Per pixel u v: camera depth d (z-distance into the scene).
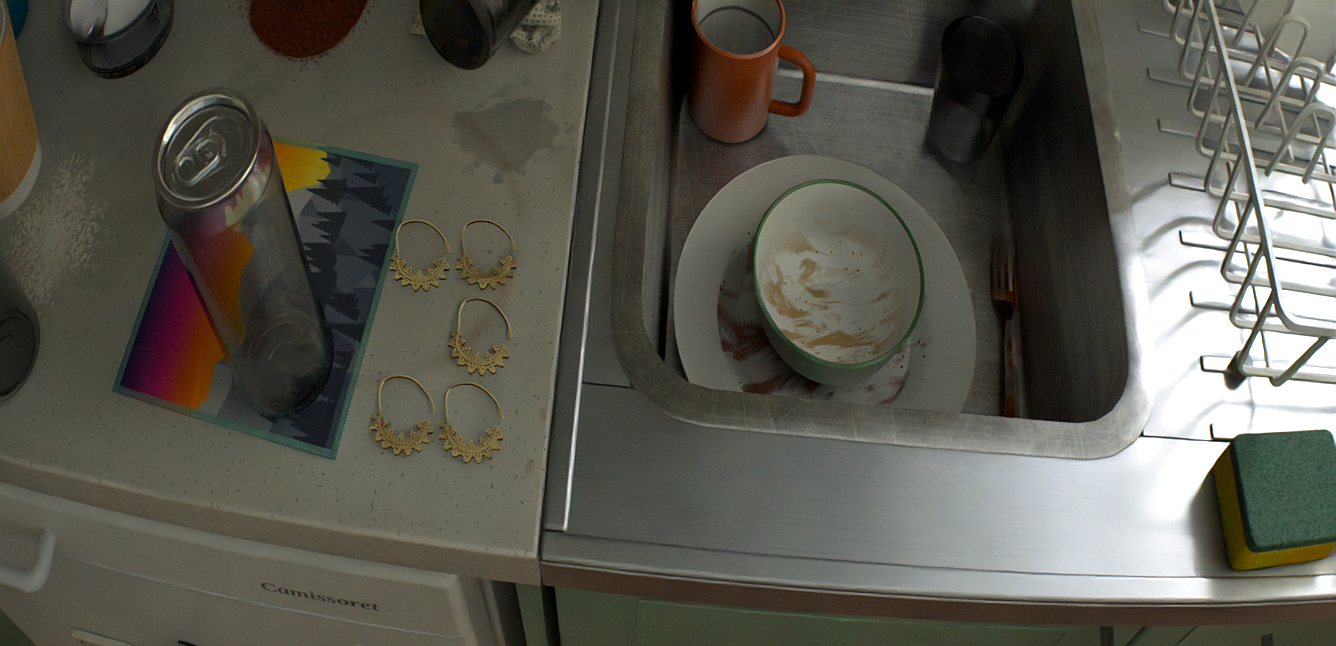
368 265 0.668
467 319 0.657
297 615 0.724
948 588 0.597
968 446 0.642
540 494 0.611
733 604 0.622
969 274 0.899
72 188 0.684
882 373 0.848
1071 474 0.638
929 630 0.696
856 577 0.598
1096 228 0.746
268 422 0.617
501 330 0.655
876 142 0.955
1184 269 0.711
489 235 0.685
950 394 0.825
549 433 0.630
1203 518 0.627
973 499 0.628
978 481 0.634
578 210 0.697
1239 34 0.782
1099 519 0.625
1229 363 0.676
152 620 0.795
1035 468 0.639
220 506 0.594
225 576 0.685
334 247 0.673
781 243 0.858
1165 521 0.626
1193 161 0.755
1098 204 0.746
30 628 0.912
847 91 0.979
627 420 0.640
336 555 0.623
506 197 0.698
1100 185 0.745
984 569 0.609
